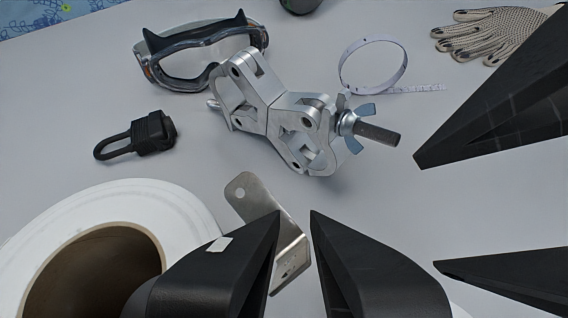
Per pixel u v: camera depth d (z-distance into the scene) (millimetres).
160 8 589
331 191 320
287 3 518
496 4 521
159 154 366
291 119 271
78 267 203
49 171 360
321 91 415
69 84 461
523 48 96
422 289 67
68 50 518
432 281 69
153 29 543
